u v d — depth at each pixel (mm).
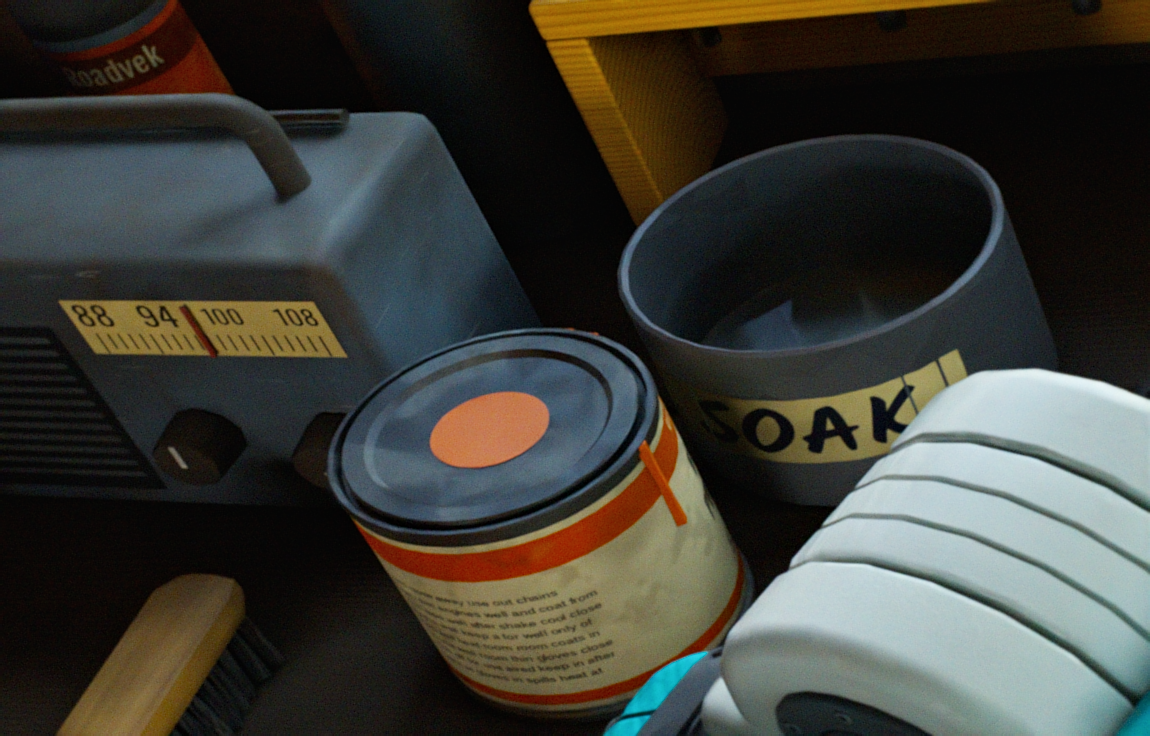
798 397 805
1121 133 946
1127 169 930
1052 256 906
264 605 883
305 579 887
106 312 853
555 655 781
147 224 850
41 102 849
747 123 1013
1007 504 366
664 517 769
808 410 808
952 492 370
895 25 912
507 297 900
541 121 952
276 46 1060
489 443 771
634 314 826
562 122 957
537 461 760
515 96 942
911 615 357
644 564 769
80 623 902
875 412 808
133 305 846
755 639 369
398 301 843
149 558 918
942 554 363
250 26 1055
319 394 854
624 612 775
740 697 386
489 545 747
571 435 764
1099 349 865
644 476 758
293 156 833
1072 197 927
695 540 785
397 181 841
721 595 800
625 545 762
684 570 782
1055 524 363
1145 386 804
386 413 793
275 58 1065
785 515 847
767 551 837
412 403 795
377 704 834
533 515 742
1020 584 358
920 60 992
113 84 982
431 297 859
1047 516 365
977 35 947
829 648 359
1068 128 957
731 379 808
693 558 785
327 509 911
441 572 761
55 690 880
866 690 359
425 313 856
